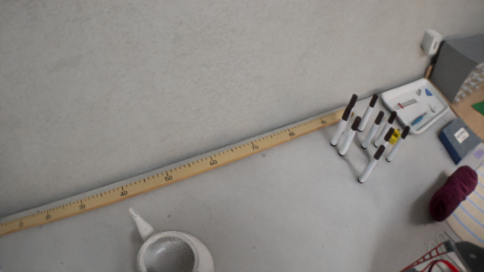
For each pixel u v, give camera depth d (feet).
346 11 1.683
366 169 1.800
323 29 1.728
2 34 0.830
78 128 1.447
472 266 0.914
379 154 1.651
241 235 1.645
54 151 1.461
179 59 1.452
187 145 1.986
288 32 1.631
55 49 1.053
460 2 2.227
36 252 1.369
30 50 0.964
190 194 1.819
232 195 1.828
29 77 1.056
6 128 1.139
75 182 1.730
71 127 1.416
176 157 2.028
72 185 1.735
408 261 1.444
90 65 1.224
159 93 1.555
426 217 1.672
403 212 1.729
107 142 1.628
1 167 1.273
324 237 1.637
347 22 1.766
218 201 1.795
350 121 2.327
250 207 1.775
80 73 1.224
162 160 1.983
